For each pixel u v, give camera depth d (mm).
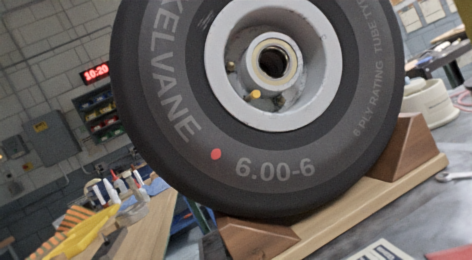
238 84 390
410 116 375
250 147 325
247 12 332
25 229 2689
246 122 328
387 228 317
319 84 355
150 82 302
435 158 373
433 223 291
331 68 350
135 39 304
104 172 2829
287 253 331
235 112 326
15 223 2674
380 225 328
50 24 2761
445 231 273
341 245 328
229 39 379
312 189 338
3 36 2684
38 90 2731
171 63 308
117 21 315
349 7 351
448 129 486
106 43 2853
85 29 2821
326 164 336
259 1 334
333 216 358
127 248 460
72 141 2687
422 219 304
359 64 354
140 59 302
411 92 546
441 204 312
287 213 348
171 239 2939
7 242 2235
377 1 357
